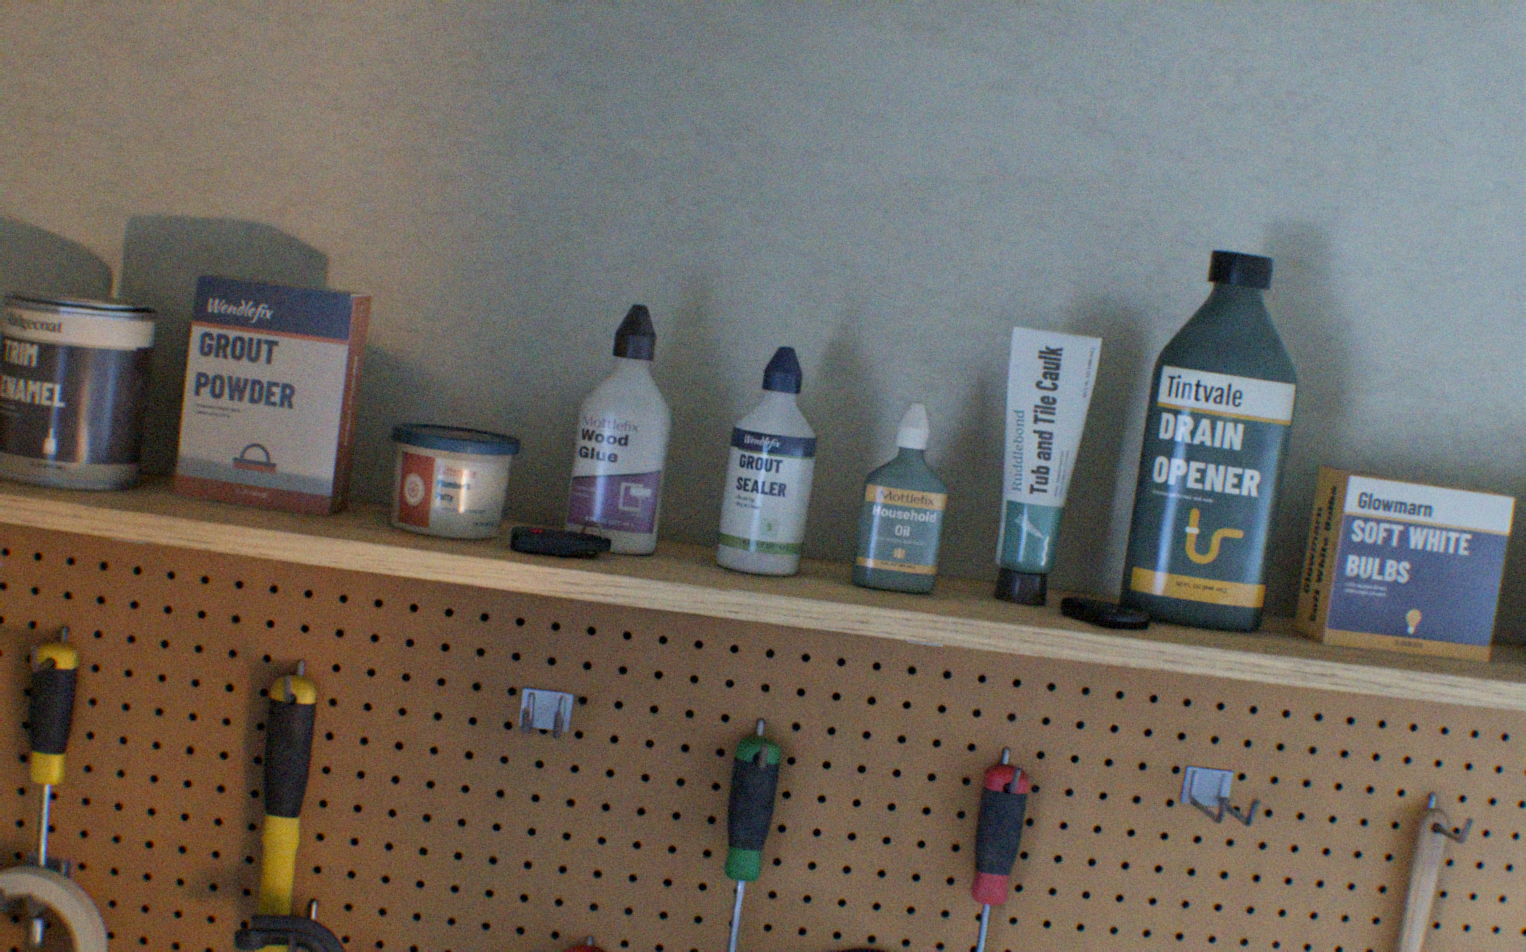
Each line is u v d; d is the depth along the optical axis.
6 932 1.537
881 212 1.527
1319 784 1.561
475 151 1.512
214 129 1.502
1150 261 1.538
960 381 1.542
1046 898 1.562
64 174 1.501
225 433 1.423
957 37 1.515
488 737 1.534
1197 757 1.555
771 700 1.539
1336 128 1.532
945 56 1.517
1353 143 1.534
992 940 1.564
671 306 1.529
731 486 1.429
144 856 1.534
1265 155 1.533
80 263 1.509
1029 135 1.525
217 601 1.516
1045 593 1.464
